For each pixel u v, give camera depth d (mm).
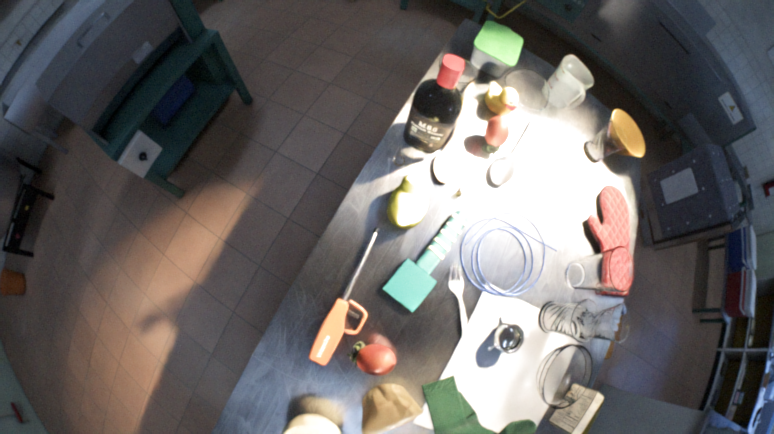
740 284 820
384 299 485
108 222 1378
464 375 451
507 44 560
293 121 1569
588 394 379
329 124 1569
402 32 1794
